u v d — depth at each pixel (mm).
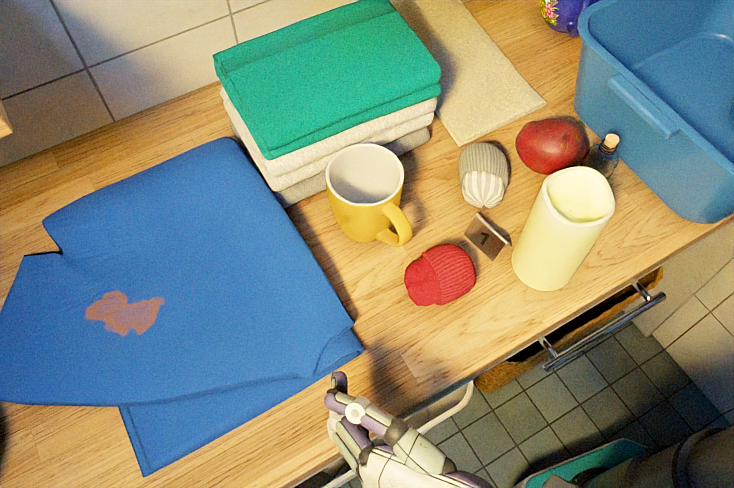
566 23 923
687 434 1520
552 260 669
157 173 757
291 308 687
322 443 643
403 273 745
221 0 809
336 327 677
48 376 670
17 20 692
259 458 636
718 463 747
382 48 726
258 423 654
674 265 1426
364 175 754
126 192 738
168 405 655
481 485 459
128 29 772
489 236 744
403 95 708
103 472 629
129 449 641
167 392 657
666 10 859
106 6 734
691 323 1493
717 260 1301
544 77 909
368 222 696
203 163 757
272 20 878
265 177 744
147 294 711
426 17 963
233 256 732
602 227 618
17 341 690
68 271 724
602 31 815
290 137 668
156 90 867
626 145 797
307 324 677
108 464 633
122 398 656
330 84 699
